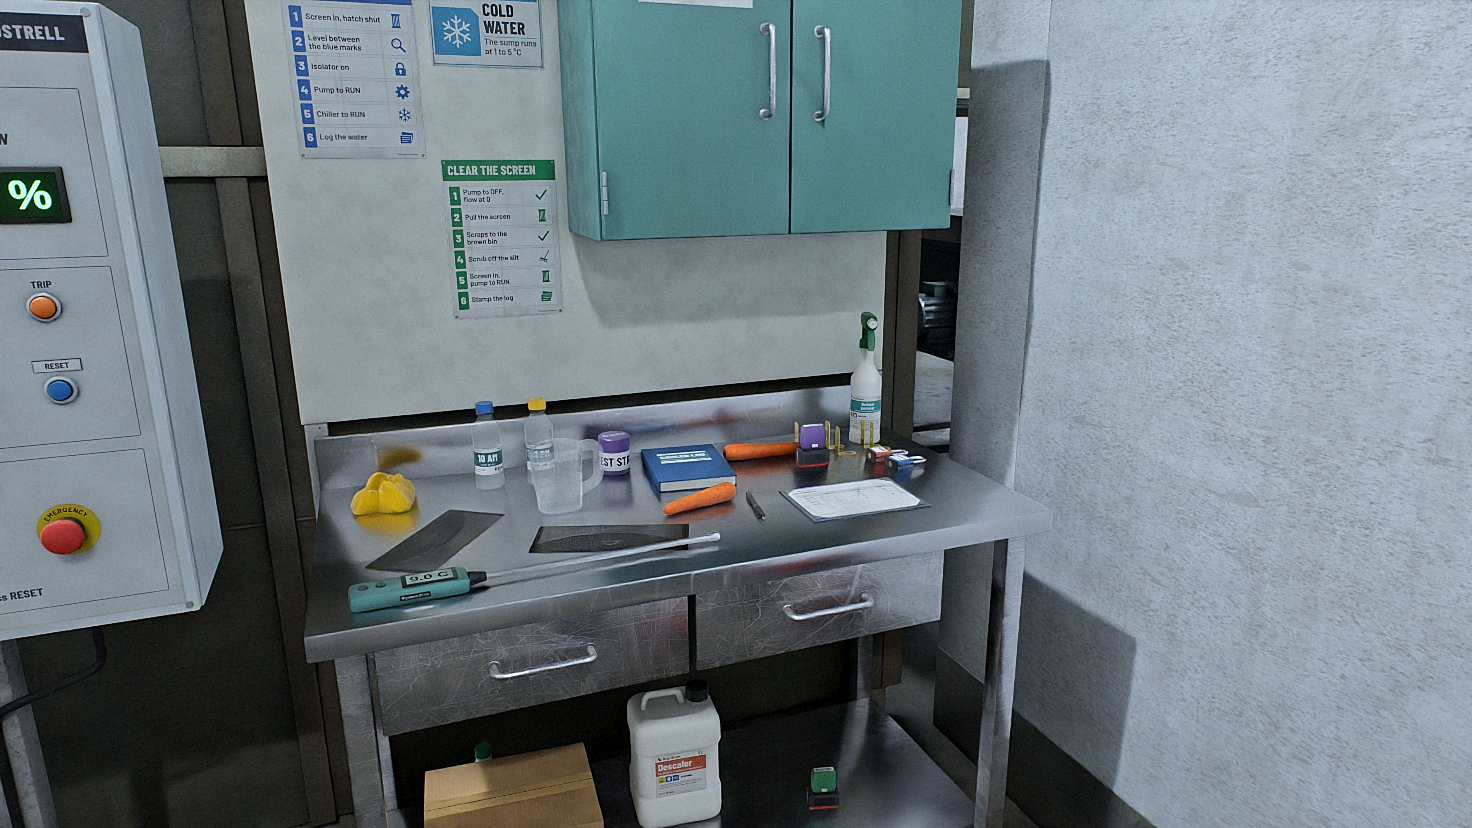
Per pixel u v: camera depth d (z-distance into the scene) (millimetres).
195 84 1576
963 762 2377
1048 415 1971
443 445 1799
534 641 1340
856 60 1661
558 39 1731
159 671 1782
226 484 1746
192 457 1150
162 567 1085
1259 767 1564
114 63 976
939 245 3422
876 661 2432
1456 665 1252
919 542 1528
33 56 927
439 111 1686
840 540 1493
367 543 1491
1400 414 1287
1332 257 1355
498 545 1480
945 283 3224
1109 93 1722
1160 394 1681
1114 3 1689
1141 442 1735
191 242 1629
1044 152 1900
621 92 1523
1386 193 1275
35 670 1702
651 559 1425
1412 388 1269
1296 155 1391
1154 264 1664
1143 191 1670
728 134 1607
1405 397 1279
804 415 2080
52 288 979
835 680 2397
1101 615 1883
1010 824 2154
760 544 1479
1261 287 1469
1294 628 1475
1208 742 1660
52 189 955
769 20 1585
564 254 1832
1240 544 1554
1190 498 1642
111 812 1812
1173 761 1742
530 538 1507
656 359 1956
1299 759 1491
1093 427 1849
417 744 2014
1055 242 1897
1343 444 1369
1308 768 1478
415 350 1771
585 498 1686
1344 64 1311
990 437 2169
